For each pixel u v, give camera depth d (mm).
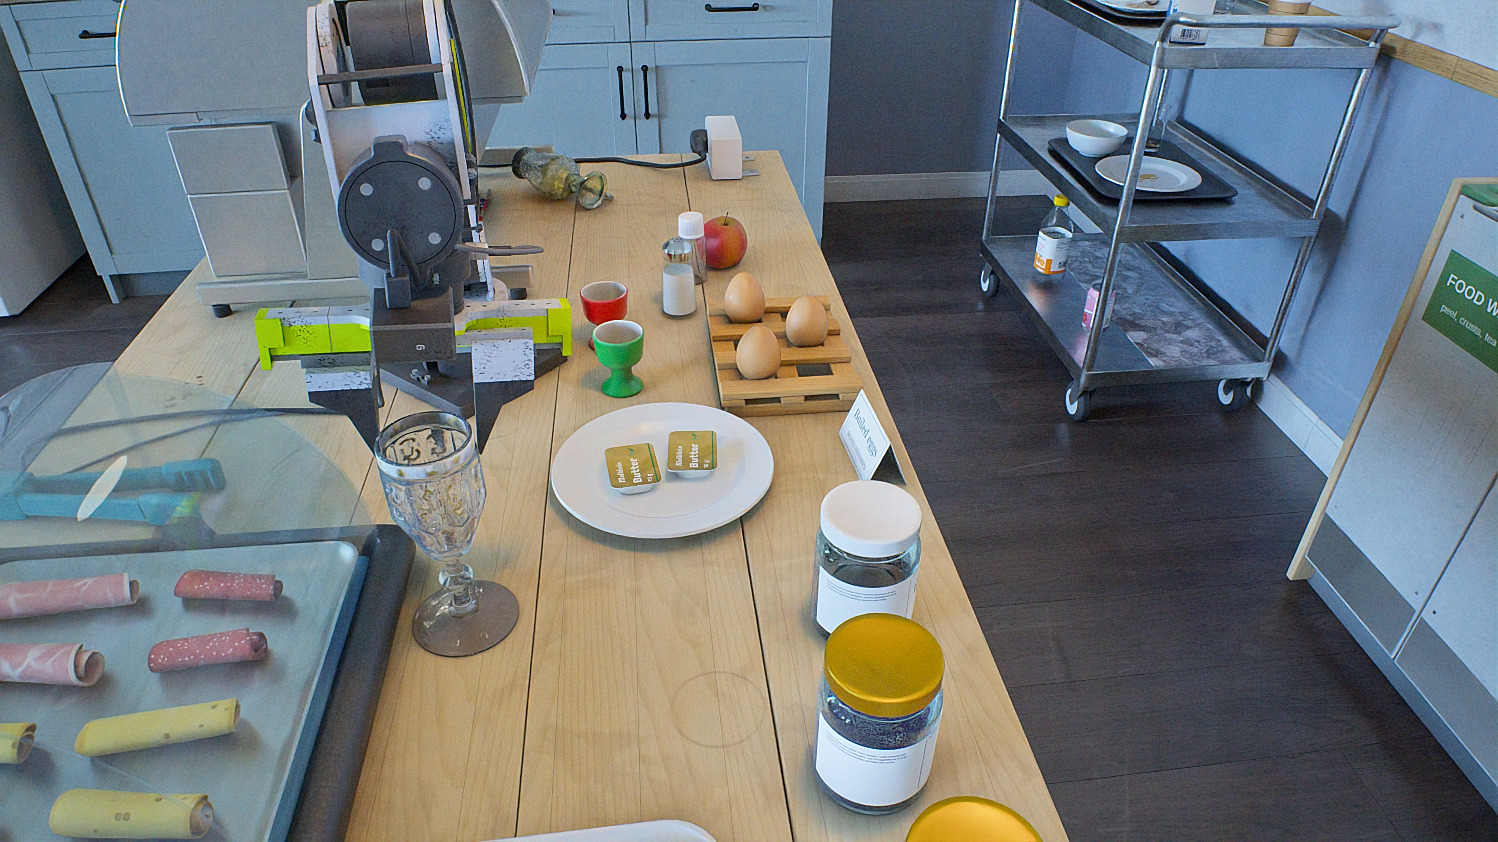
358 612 646
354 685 590
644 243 1236
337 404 580
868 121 3306
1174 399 2365
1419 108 1779
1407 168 1822
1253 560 1876
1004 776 578
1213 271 2512
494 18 948
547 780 576
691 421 871
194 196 1006
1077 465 2139
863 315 2730
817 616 667
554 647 665
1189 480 2092
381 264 485
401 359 489
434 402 914
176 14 910
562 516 783
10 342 2620
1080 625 1736
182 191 2634
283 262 1060
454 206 482
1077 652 1682
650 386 948
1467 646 1396
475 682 639
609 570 730
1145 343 2290
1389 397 1531
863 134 3331
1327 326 2086
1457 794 1428
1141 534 1943
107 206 2632
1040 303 2465
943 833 437
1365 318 1967
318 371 568
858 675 516
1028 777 577
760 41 2575
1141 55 1794
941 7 3112
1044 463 2145
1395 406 1519
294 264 1062
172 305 1099
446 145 504
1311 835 1378
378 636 630
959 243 3151
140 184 2609
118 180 2595
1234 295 2426
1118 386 2415
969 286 2885
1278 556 1885
